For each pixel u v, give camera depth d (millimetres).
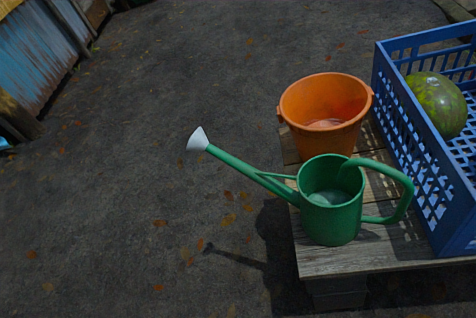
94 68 2362
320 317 829
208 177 1282
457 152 617
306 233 594
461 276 802
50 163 1671
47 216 1395
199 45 2134
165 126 1607
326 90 680
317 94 691
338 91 668
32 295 1133
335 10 1936
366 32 1674
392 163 652
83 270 1144
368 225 577
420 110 472
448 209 429
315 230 543
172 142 1502
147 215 1236
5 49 1825
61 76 2247
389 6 1767
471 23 585
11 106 1704
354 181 538
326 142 589
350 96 650
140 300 1004
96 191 1417
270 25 2043
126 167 1472
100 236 1231
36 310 1086
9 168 1751
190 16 2542
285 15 2080
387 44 619
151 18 2768
